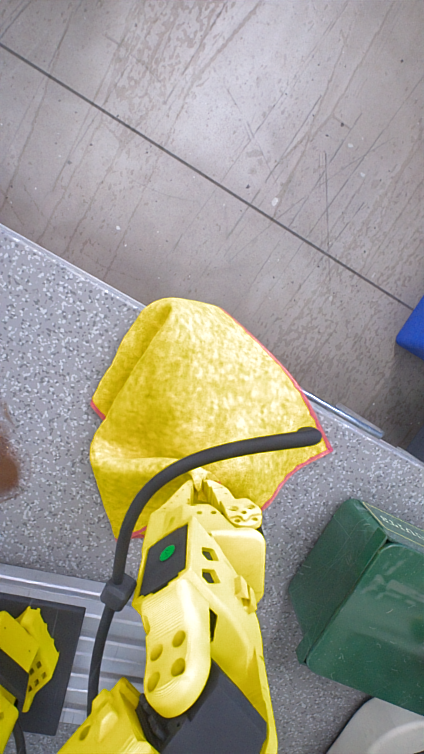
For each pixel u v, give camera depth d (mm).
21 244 285
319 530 352
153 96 1057
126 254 1145
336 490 344
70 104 1051
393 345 1251
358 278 1197
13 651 253
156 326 297
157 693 116
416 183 1143
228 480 295
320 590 313
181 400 294
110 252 1142
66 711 333
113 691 129
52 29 1010
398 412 1304
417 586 276
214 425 298
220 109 1073
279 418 316
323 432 328
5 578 328
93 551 345
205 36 1032
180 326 288
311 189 1132
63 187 1096
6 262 287
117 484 304
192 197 1120
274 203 1135
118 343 305
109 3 1004
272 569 359
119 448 318
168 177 1104
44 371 307
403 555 270
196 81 1054
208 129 1082
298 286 1193
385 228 1167
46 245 1128
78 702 332
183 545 163
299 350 1238
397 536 282
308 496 344
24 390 309
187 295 1181
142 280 1164
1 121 1051
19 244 285
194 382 297
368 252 1181
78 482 329
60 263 290
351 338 1238
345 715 404
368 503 342
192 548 158
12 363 304
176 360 290
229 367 309
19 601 300
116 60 1034
